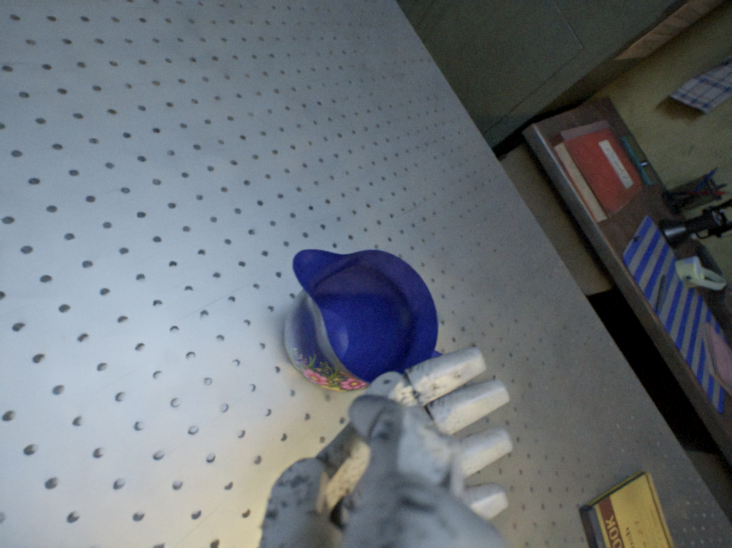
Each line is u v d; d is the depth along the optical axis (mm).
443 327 398
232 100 351
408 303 259
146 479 220
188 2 363
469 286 445
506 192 574
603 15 601
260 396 271
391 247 397
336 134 412
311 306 214
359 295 309
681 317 704
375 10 551
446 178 498
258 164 341
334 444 99
